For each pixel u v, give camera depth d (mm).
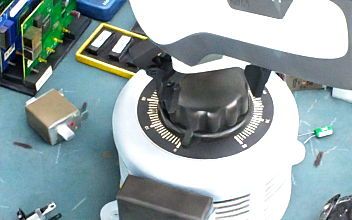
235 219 927
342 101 1109
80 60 1166
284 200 988
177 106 894
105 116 1102
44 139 1079
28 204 1012
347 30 389
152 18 532
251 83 854
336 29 396
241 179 882
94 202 1012
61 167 1048
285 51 436
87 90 1134
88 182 1032
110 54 1152
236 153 894
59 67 1164
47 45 1155
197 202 865
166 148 901
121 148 917
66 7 1167
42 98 1083
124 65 1149
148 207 865
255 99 944
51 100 1081
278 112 931
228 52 486
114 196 1017
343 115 1093
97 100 1122
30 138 1081
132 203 870
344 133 1073
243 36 464
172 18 516
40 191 1024
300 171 1035
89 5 1211
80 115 1105
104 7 1204
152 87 961
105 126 1091
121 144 916
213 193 886
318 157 1048
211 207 870
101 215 991
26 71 1123
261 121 923
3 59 1128
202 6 489
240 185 886
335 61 403
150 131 918
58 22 1153
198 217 853
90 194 1020
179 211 858
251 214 933
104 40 1171
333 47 402
